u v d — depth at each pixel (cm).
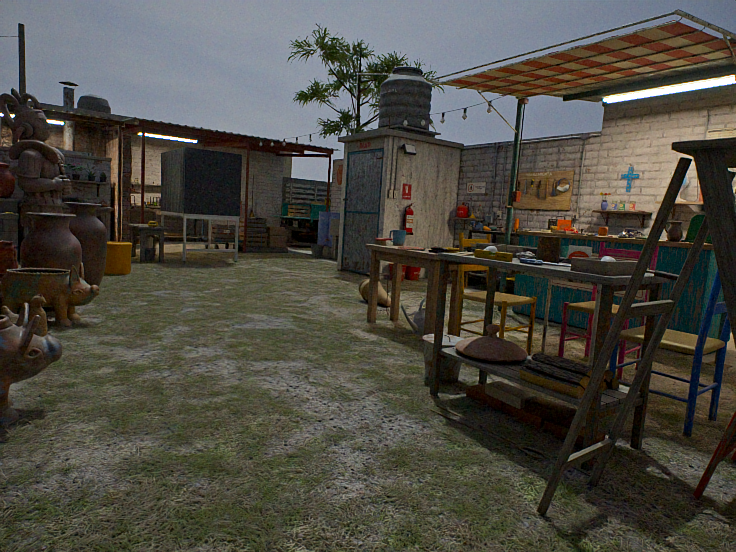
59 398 232.7
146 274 641.6
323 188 1453.8
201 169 802.0
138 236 1081.1
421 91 774.6
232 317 423.9
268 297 528.5
